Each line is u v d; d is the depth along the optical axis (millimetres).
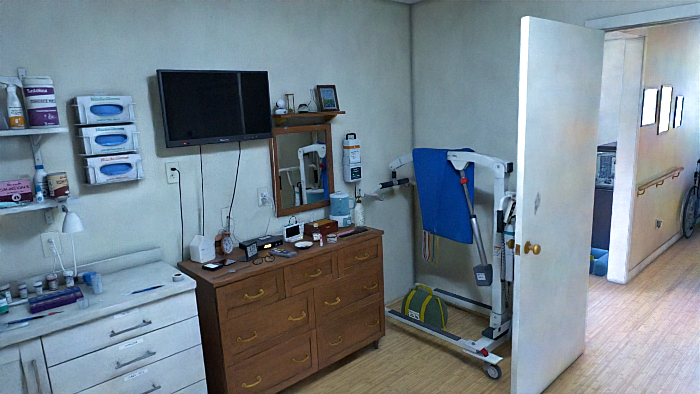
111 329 1915
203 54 2500
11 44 1938
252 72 2592
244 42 2654
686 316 3388
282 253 2524
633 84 3679
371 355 3064
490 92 3170
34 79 1846
